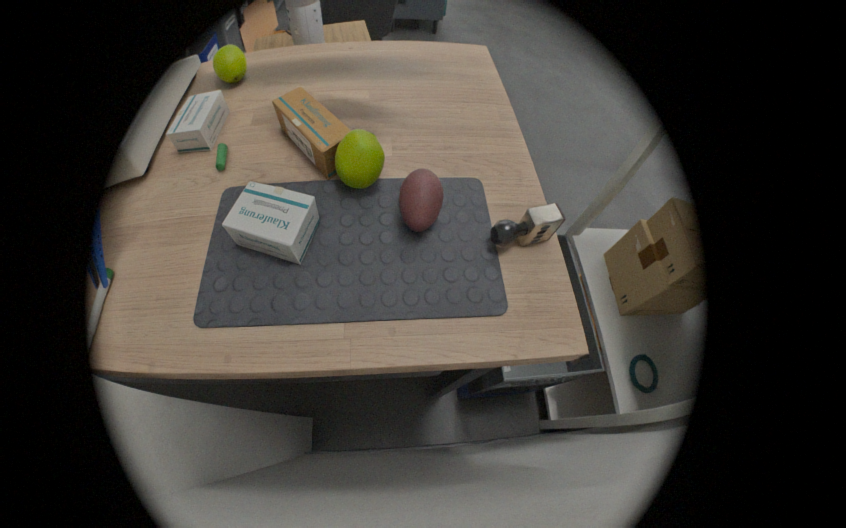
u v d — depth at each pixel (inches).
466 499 11.99
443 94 19.41
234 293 13.25
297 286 13.49
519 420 43.61
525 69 79.73
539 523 8.06
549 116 71.23
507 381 26.74
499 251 14.71
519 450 26.78
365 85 19.52
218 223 14.68
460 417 43.59
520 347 12.89
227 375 12.46
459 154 17.17
